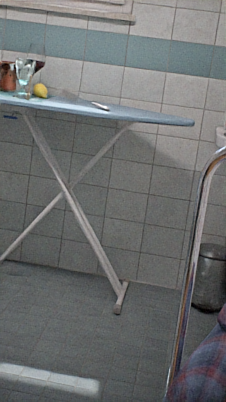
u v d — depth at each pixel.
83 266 3.520
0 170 3.506
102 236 3.476
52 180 3.468
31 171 3.478
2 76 3.237
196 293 3.239
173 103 3.302
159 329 2.977
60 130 3.416
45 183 3.477
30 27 3.352
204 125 3.295
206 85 3.261
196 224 1.376
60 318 2.963
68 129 3.409
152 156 3.363
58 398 2.356
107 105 3.203
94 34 3.307
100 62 3.325
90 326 2.922
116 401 2.382
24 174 3.488
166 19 3.239
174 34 3.245
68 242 3.511
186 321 1.418
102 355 2.688
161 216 3.407
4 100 2.987
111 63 3.317
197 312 3.206
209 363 1.227
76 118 3.394
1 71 3.243
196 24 3.221
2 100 2.988
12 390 2.373
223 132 3.090
